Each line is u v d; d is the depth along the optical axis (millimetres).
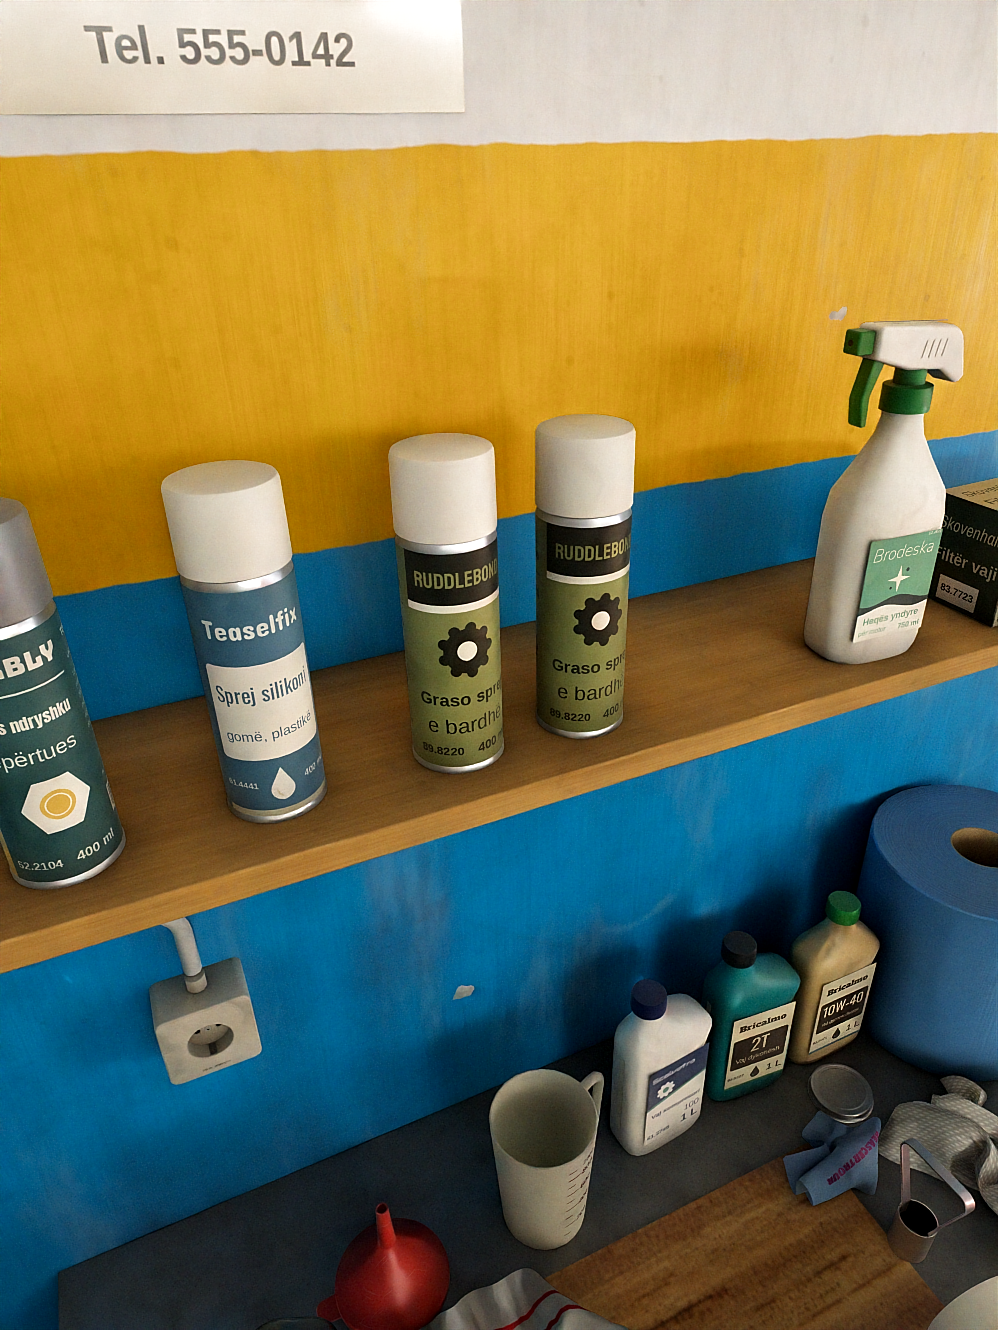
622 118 647
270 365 620
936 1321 795
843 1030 1098
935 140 764
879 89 722
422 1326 862
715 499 836
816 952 1030
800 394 824
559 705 634
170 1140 906
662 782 978
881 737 1110
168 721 674
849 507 670
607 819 967
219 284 585
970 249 832
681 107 661
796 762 1061
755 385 798
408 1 558
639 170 669
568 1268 908
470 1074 1063
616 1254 919
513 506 750
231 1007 796
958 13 721
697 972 1168
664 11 626
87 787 509
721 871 1094
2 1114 805
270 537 489
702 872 1079
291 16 536
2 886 522
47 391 571
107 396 587
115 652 663
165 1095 876
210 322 593
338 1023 932
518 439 724
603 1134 1035
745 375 789
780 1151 1013
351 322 630
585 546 570
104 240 549
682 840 1036
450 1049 1027
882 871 1058
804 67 687
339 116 572
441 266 639
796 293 774
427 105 588
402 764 619
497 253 652
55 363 566
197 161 551
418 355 660
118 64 513
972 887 1006
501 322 676
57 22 494
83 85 510
